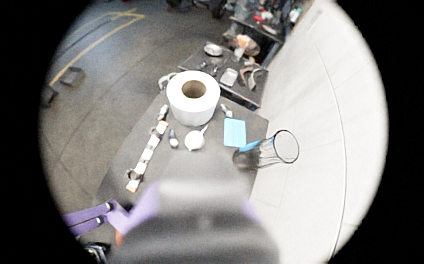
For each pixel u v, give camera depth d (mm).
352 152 167
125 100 1398
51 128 966
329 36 346
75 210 740
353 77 207
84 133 1106
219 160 55
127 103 1388
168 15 2651
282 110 607
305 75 490
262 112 935
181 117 333
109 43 1817
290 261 155
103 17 2359
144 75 1614
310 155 294
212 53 833
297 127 417
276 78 947
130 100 1413
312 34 519
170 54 1897
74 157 965
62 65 1390
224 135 390
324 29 393
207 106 301
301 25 755
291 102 542
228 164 51
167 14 2680
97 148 1091
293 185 301
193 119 333
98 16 2395
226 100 454
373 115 134
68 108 1151
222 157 61
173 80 316
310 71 454
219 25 2771
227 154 371
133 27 2167
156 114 378
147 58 1772
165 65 1766
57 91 1181
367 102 155
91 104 1267
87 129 1135
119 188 268
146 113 372
